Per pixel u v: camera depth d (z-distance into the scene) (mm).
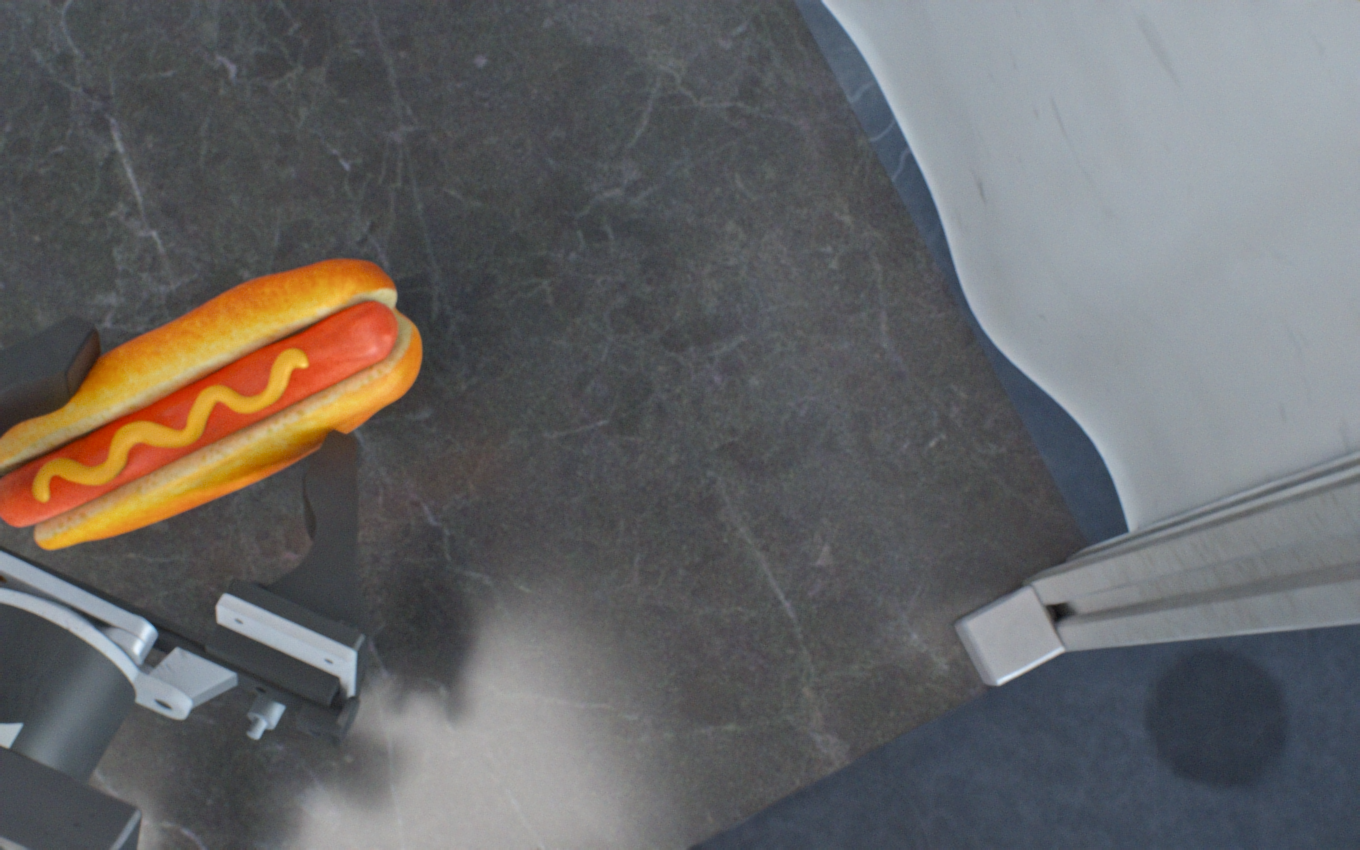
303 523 810
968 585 805
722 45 830
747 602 805
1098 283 651
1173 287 600
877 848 1588
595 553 808
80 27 833
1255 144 478
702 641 804
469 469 812
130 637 612
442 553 808
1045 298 711
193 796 799
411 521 810
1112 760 1594
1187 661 1602
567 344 817
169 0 834
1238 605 523
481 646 804
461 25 831
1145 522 776
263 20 833
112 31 833
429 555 808
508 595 806
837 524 808
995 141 682
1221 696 1599
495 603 806
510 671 803
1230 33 448
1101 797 1591
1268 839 1586
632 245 821
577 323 818
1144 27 493
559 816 797
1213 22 453
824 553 807
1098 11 523
